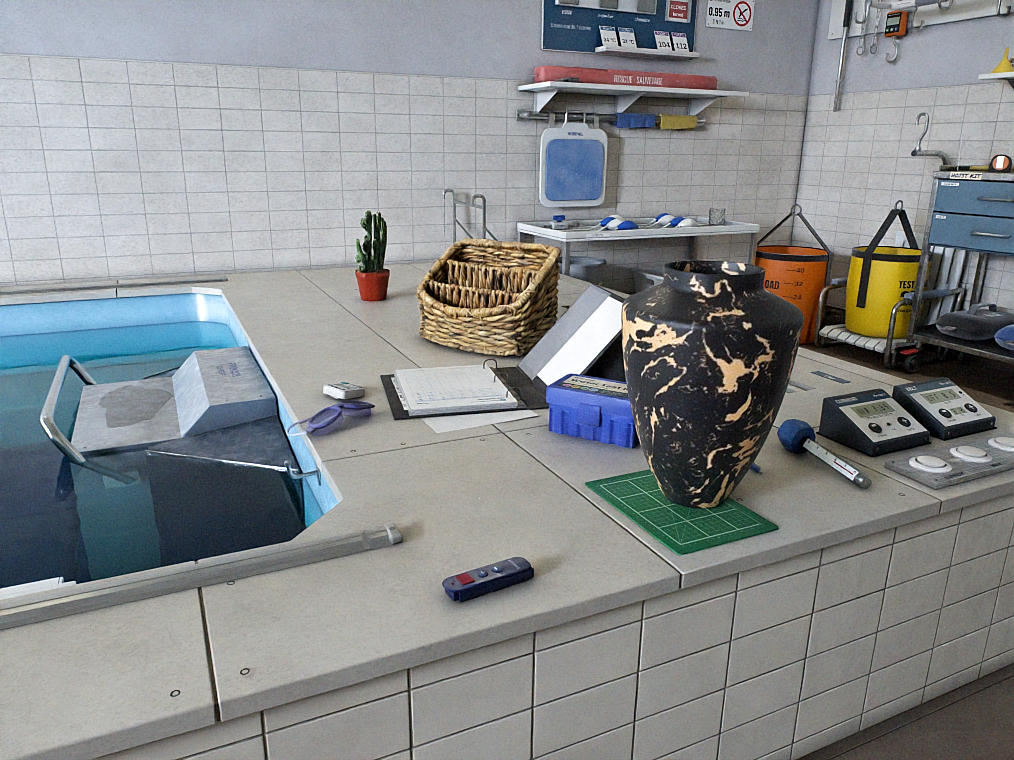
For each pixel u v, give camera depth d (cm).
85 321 268.8
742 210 416.1
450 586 87.1
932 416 140.0
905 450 133.3
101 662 76.4
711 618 100.8
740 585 101.6
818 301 361.5
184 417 177.4
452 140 334.7
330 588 89.8
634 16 356.0
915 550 117.4
